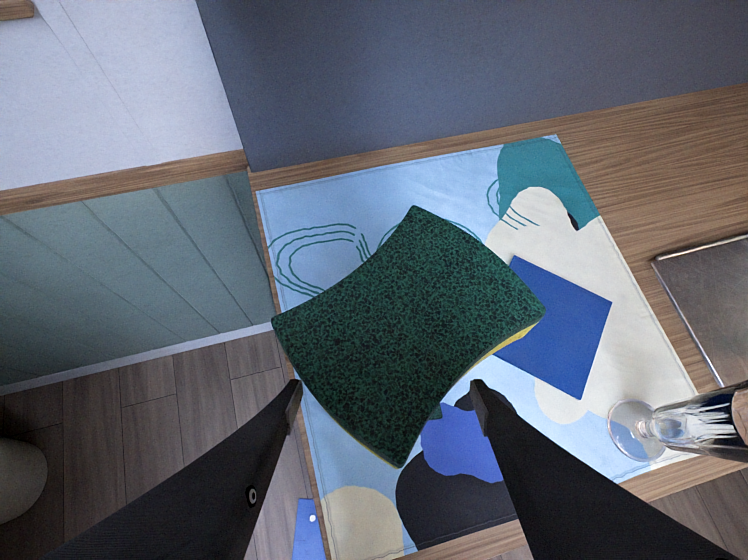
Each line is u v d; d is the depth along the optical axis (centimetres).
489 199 64.2
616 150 69.6
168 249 81.5
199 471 10.4
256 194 62.2
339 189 63.4
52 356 116.1
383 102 57.2
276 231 60.0
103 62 44.8
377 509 47.3
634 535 8.2
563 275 60.0
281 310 55.6
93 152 55.5
